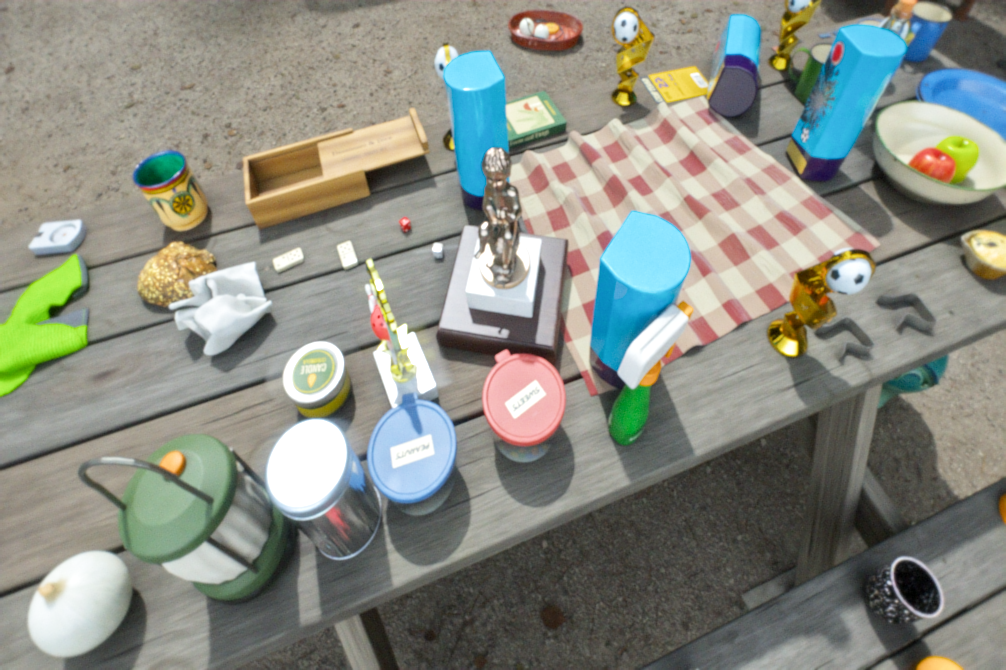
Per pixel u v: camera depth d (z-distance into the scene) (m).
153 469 0.371
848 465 0.926
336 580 0.545
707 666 0.761
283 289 0.776
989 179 0.845
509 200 0.584
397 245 0.825
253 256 0.815
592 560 1.263
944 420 1.462
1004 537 0.858
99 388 0.682
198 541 0.417
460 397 0.667
